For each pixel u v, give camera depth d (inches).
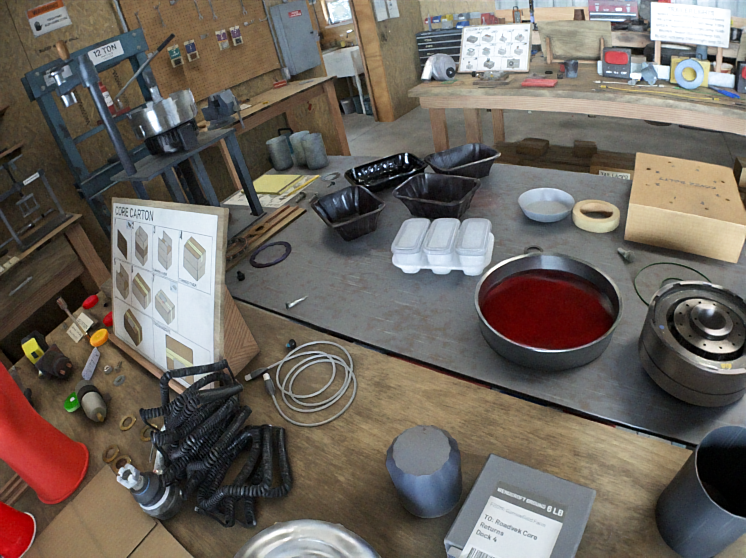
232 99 86.08
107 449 23.71
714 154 108.06
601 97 62.85
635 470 16.50
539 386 21.58
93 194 74.80
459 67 89.95
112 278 32.11
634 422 18.37
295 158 60.87
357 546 13.69
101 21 74.80
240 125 96.22
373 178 47.82
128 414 25.94
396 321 28.08
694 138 119.62
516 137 141.49
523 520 13.68
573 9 143.86
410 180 39.33
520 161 98.62
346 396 23.96
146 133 35.42
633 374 20.53
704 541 11.52
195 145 38.29
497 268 27.27
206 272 23.01
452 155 44.12
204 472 19.02
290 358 27.20
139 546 18.02
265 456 19.64
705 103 53.10
